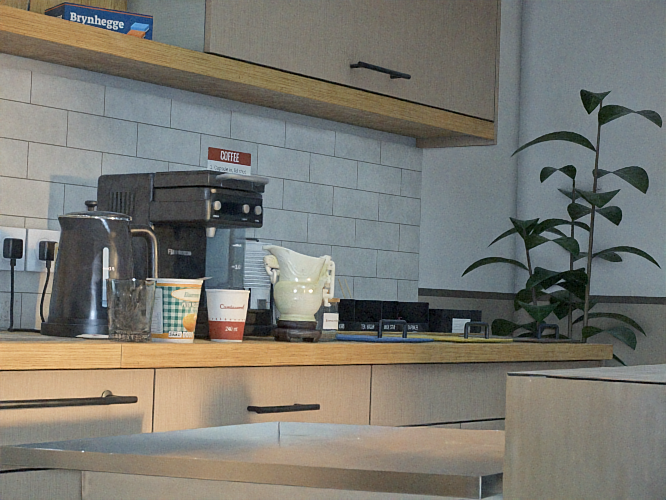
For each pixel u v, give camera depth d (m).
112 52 2.669
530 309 3.792
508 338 3.420
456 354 2.971
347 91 3.257
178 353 2.304
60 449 1.850
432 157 3.997
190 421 2.362
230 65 2.935
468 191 4.149
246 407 2.475
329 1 3.202
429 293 3.988
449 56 3.600
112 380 2.220
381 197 3.777
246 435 2.215
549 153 4.314
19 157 2.797
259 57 3.009
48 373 2.116
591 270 4.208
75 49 2.712
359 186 3.698
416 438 2.164
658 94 4.107
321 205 3.570
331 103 3.212
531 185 4.346
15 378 2.066
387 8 3.382
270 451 1.965
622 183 4.162
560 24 4.314
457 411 3.020
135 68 2.911
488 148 4.238
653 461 1.334
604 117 3.911
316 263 2.698
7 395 2.054
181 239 2.821
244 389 2.471
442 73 3.574
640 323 4.104
